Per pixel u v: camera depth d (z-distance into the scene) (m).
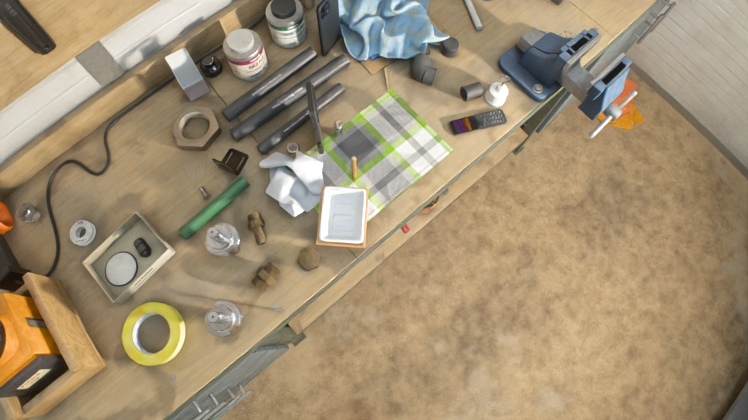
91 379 0.766
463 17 1.041
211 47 1.014
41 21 0.678
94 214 0.880
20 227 0.872
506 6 1.053
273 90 0.976
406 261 1.737
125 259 0.837
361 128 0.938
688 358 1.573
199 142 0.906
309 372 1.598
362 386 1.578
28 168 0.888
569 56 0.837
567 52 0.840
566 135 1.922
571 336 1.622
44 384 0.719
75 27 0.734
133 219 0.853
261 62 0.950
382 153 0.916
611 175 1.851
